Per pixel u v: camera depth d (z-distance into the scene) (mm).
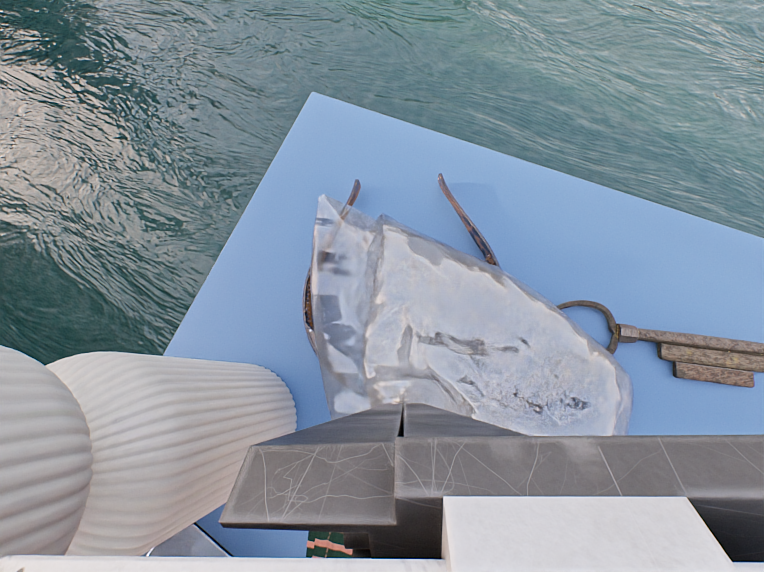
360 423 71
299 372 232
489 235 242
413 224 249
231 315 246
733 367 204
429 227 247
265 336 240
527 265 235
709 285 221
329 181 263
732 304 217
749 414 203
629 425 207
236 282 251
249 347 239
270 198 265
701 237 228
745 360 203
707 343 206
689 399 207
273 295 247
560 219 240
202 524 216
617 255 231
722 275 222
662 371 212
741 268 222
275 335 240
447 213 249
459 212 239
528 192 247
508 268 235
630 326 213
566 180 246
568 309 226
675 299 221
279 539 210
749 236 226
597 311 224
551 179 247
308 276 231
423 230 247
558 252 235
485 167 254
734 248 225
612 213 238
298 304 243
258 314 244
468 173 254
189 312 249
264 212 262
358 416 87
